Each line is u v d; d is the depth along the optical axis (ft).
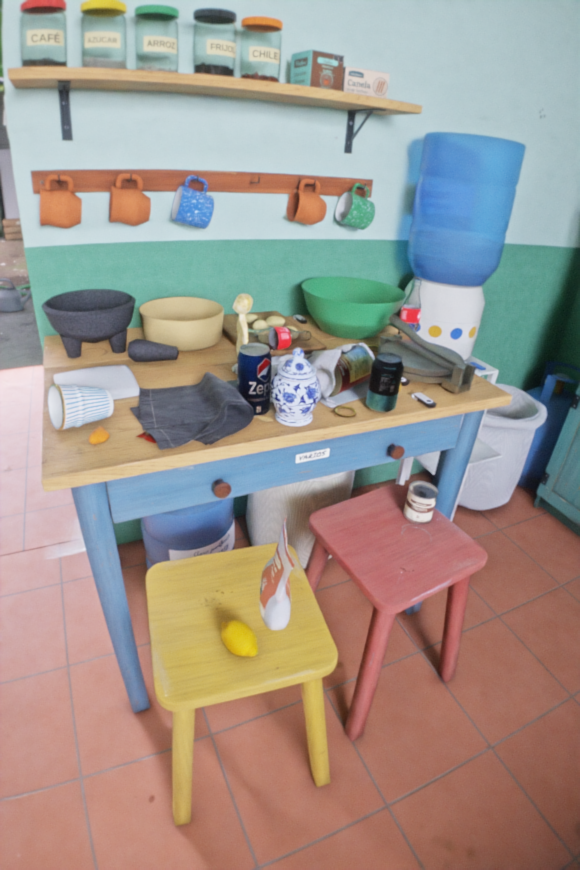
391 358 2.797
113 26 2.855
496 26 3.892
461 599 3.466
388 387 2.794
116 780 3.100
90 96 3.033
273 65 3.077
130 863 2.654
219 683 2.337
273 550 3.164
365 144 4.029
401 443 3.250
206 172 3.582
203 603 2.757
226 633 2.446
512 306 5.798
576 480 5.471
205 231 3.861
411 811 3.062
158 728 3.463
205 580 2.905
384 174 4.246
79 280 3.634
